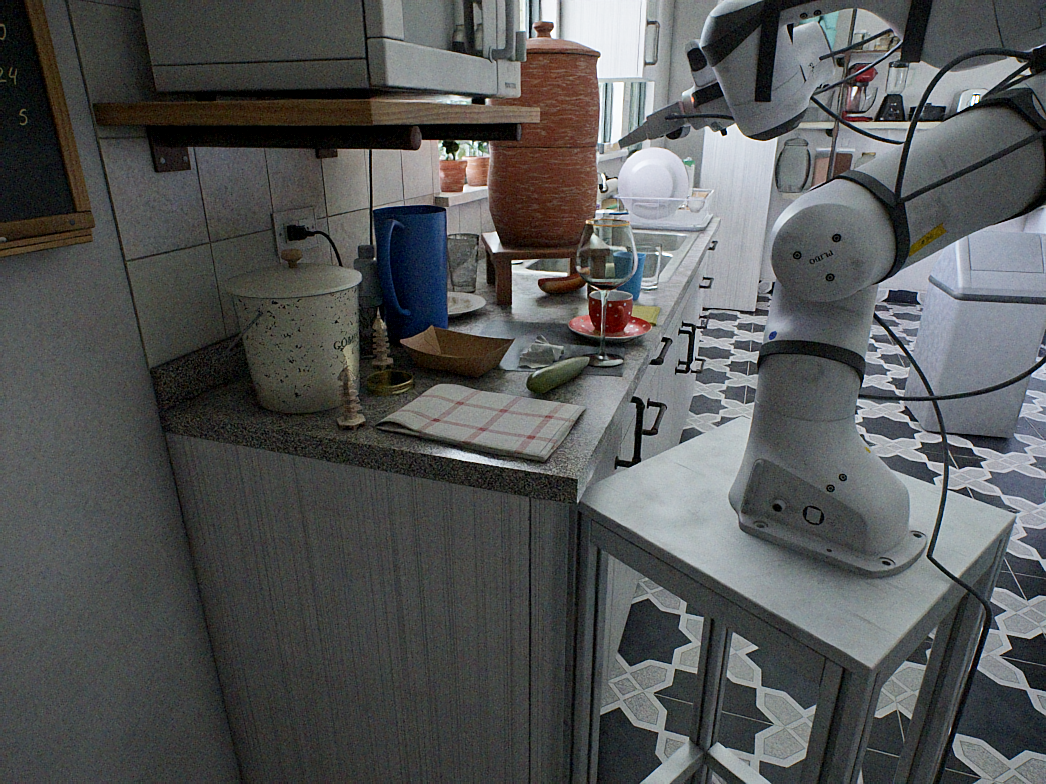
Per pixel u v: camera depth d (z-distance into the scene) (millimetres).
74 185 784
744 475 818
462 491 829
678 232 2414
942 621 890
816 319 746
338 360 937
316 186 1228
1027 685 1638
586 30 2421
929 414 2921
